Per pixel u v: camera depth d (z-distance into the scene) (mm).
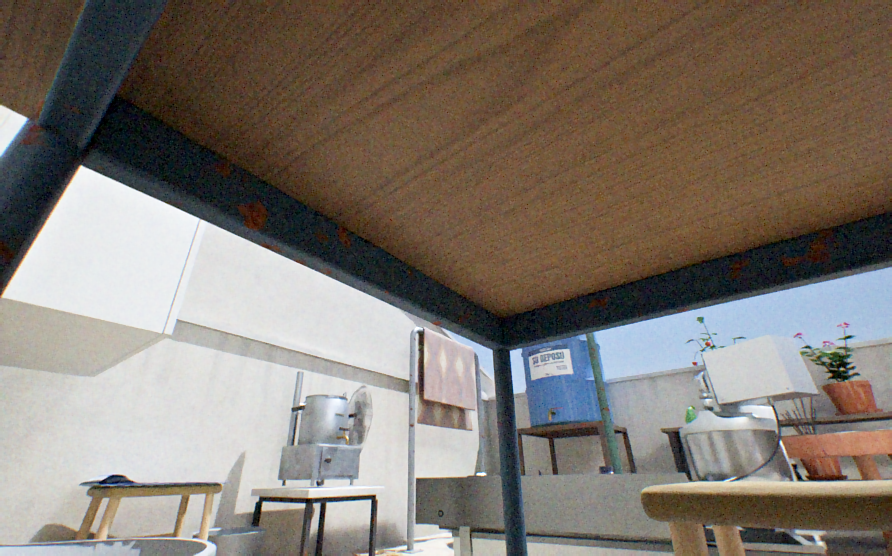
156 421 1466
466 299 484
